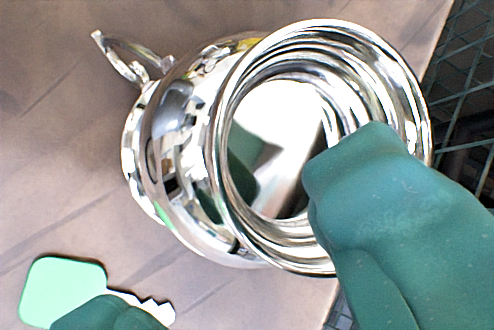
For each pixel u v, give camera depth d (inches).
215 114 3.43
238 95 3.94
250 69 3.85
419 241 2.15
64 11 6.67
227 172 4.05
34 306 6.13
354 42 4.03
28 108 6.43
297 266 3.82
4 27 6.44
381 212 2.27
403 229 2.22
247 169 4.30
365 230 2.28
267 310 7.08
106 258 6.52
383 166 2.27
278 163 4.41
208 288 6.87
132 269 6.60
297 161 4.48
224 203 3.44
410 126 4.33
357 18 7.97
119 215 6.62
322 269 3.88
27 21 6.53
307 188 2.69
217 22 7.28
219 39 4.67
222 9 7.33
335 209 2.31
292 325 7.17
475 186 41.70
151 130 4.46
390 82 4.28
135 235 6.66
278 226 4.27
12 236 6.23
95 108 6.67
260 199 4.37
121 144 6.32
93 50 6.73
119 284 6.54
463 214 2.13
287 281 7.21
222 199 3.43
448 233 2.10
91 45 6.73
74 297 6.27
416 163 2.24
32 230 6.30
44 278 6.19
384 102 4.38
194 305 6.79
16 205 6.28
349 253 2.34
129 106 6.80
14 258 6.21
